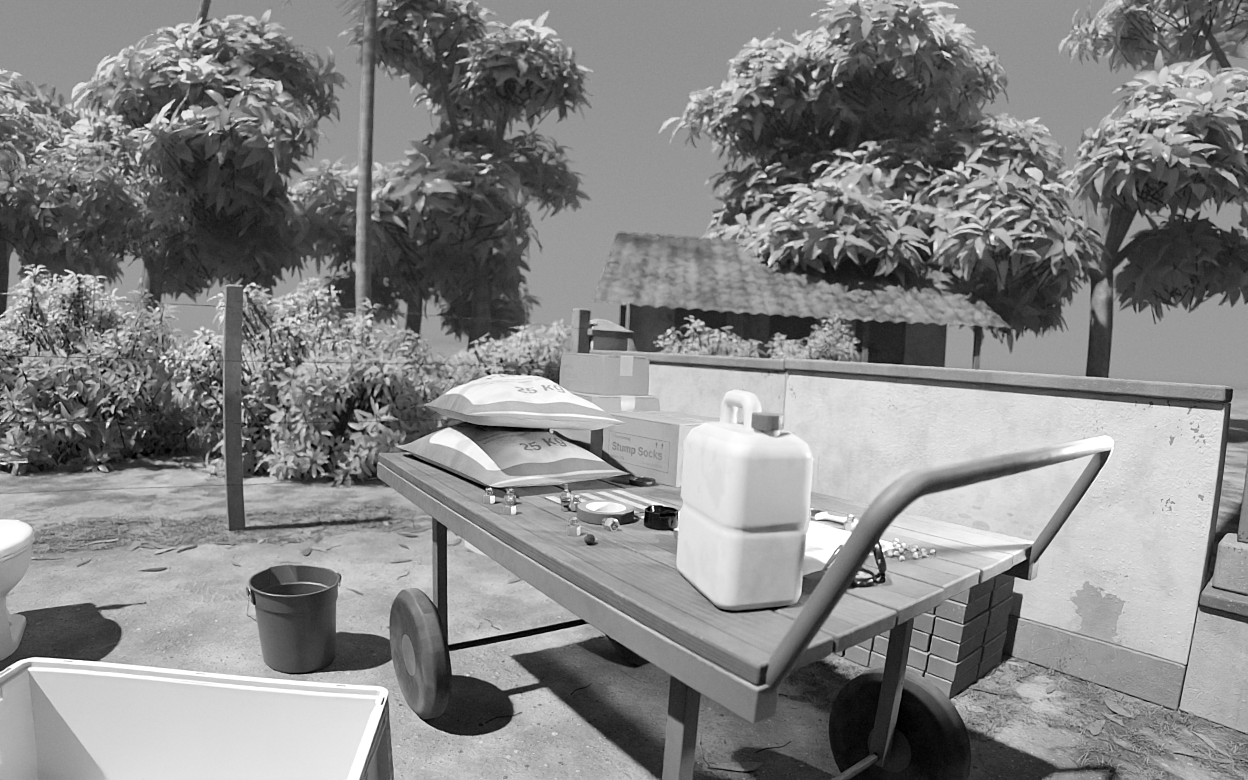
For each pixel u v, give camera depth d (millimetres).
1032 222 10781
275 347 4979
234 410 3268
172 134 11027
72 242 11788
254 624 2214
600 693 1993
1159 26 13764
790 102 14037
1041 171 11342
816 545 1173
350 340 5677
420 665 1677
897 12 11120
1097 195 11080
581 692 1993
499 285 16974
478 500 1408
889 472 2721
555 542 1133
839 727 1485
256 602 1881
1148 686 1813
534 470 1534
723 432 889
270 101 12725
